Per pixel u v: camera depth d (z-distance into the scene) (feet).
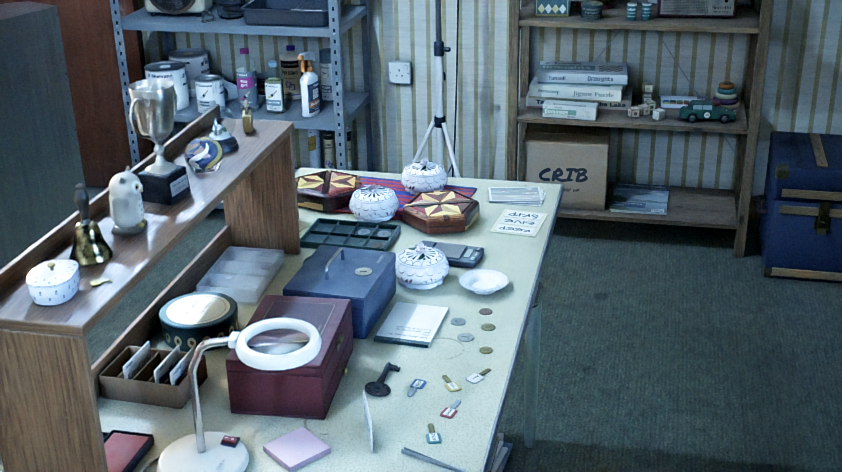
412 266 7.080
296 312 6.172
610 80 13.089
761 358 10.956
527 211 8.293
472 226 8.069
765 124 13.623
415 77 14.401
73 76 14.948
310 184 8.505
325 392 5.762
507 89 14.186
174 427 5.739
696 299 12.143
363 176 9.020
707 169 14.026
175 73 13.788
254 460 5.458
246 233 7.692
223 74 15.006
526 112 13.188
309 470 5.373
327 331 5.963
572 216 13.377
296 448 5.488
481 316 6.792
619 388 10.497
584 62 13.595
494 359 6.312
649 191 13.891
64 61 12.107
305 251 7.723
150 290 12.606
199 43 14.896
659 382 10.582
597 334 11.466
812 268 12.421
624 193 13.846
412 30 14.146
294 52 14.131
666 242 13.544
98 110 15.080
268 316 6.135
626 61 13.689
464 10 13.885
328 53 13.981
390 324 6.673
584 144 13.155
